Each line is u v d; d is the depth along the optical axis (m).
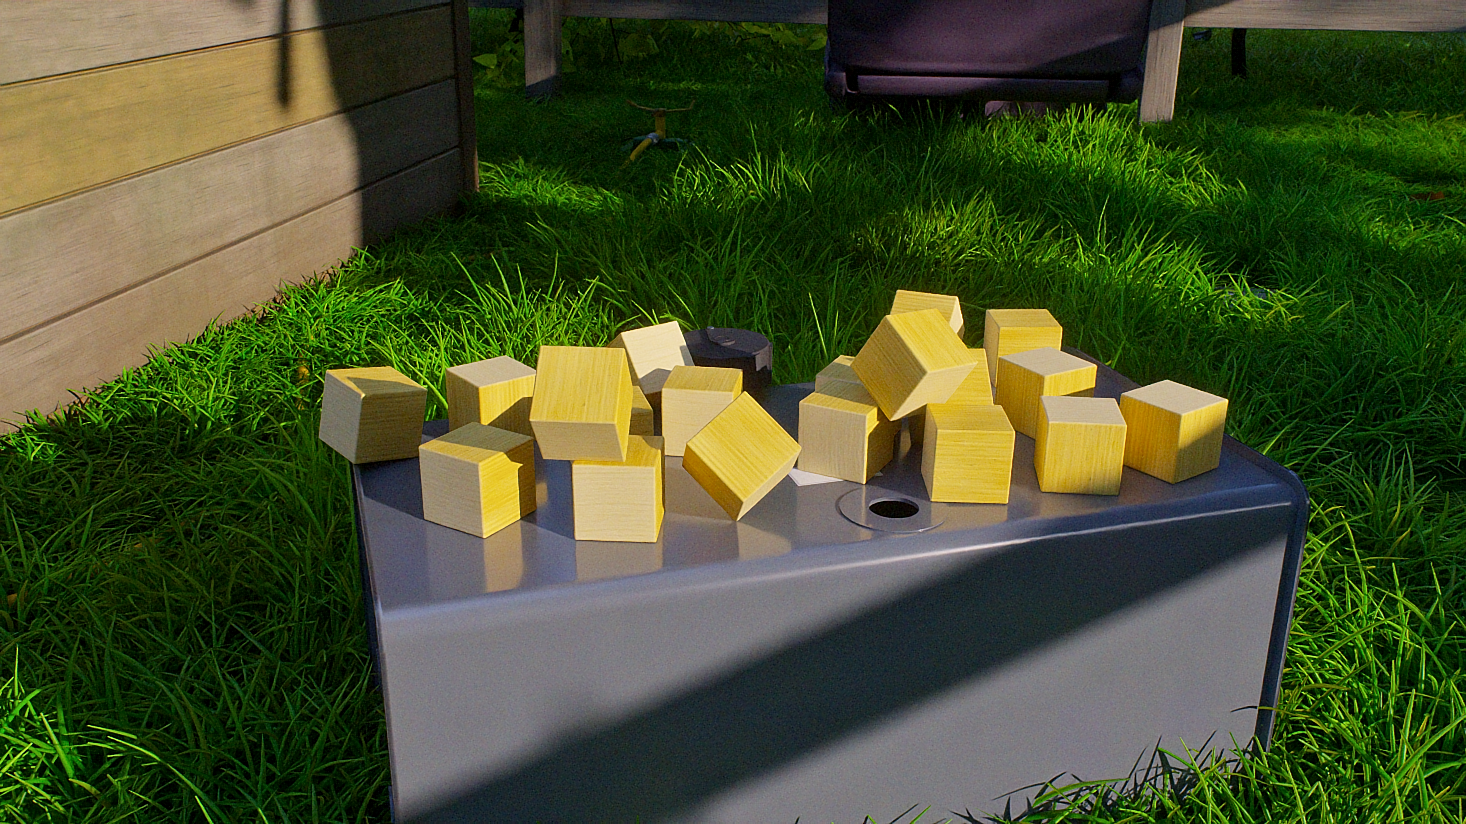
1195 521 0.884
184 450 1.635
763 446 0.817
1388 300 2.153
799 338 1.869
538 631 0.765
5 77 1.548
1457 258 2.302
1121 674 0.910
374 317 2.111
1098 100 3.037
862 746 0.864
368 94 2.382
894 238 2.393
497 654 0.762
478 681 0.764
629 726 0.805
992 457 0.865
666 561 0.800
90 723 1.051
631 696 0.799
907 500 0.881
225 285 2.001
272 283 2.125
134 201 1.785
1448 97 4.157
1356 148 3.393
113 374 1.713
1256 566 0.913
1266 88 4.353
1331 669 1.136
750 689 0.823
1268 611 0.930
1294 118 3.914
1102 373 1.114
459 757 0.778
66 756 0.996
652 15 4.061
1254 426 1.675
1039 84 3.014
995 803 0.915
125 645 1.166
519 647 0.765
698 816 0.844
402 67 2.501
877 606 0.830
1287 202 2.626
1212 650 0.927
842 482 0.908
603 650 0.782
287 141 2.137
